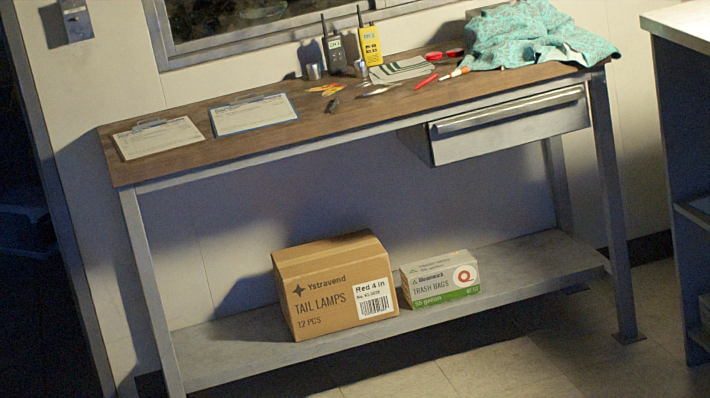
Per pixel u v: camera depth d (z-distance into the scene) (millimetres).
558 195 4344
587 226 4459
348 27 4115
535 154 4342
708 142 3656
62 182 4010
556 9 3931
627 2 4269
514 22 3823
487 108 3751
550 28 3909
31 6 3847
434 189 4295
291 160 4157
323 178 4197
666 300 4268
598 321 4221
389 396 4020
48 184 3992
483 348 4195
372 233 4106
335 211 4237
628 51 4317
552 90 3793
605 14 4263
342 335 3950
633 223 4496
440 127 3697
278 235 4216
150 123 3855
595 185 4423
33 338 4930
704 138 3650
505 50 3777
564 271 4078
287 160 4154
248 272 4227
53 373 4614
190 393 4281
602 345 4069
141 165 3532
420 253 4346
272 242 4217
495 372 4036
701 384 3750
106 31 3916
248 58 4036
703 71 3593
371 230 4139
